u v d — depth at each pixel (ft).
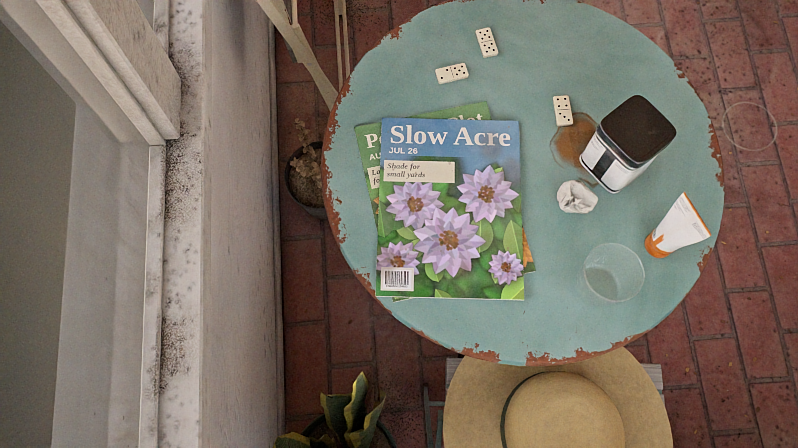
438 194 3.386
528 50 3.675
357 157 3.481
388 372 5.451
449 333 3.209
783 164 6.011
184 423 2.709
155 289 2.843
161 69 2.876
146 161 3.014
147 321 2.802
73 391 2.165
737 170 5.993
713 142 3.514
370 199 3.395
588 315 3.238
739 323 5.580
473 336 3.205
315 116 6.140
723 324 5.580
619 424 3.617
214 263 3.537
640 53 3.671
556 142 3.508
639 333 3.214
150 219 2.936
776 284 5.683
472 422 3.868
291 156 5.483
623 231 3.366
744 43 6.381
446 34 3.703
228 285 3.821
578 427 3.564
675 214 3.045
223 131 3.986
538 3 3.765
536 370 3.939
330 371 5.457
